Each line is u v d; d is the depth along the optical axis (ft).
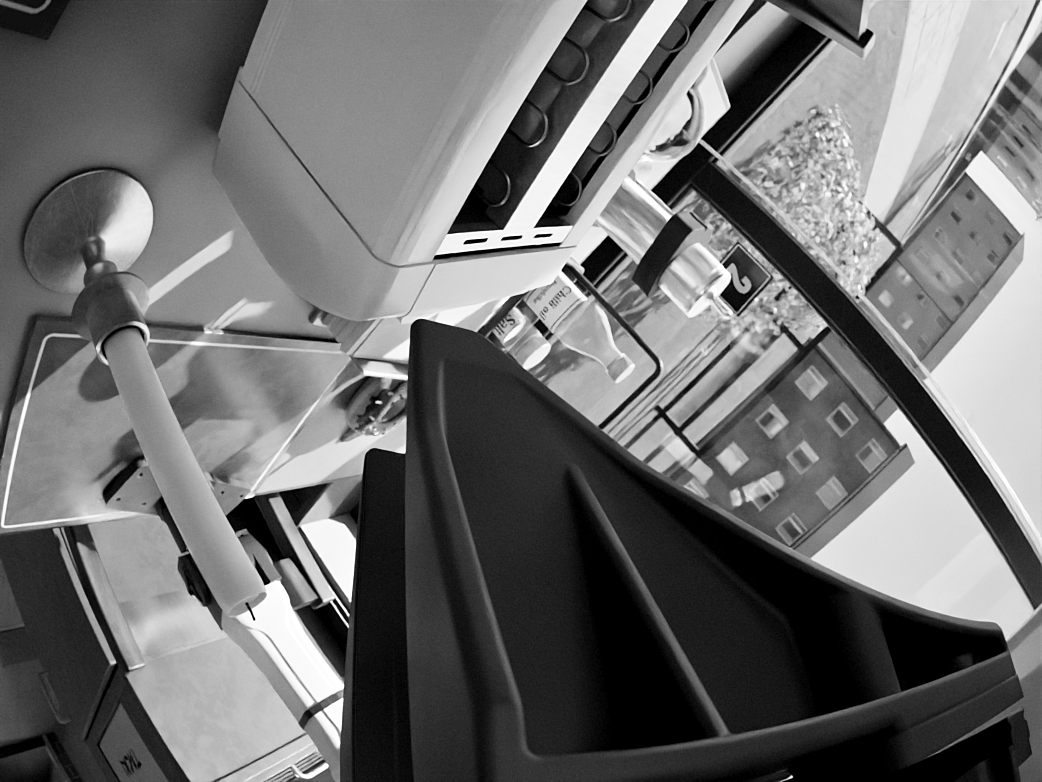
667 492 0.291
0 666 5.777
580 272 2.383
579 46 0.676
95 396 1.249
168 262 1.166
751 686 0.233
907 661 0.256
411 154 0.651
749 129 3.415
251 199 0.902
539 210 0.851
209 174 1.074
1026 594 2.556
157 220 1.059
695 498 0.287
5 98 0.596
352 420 2.229
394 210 0.689
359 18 0.658
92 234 0.904
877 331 3.051
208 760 2.630
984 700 0.195
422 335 0.326
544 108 0.779
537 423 0.309
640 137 0.863
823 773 0.194
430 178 0.655
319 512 4.309
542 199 0.832
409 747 0.294
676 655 0.186
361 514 0.384
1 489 1.155
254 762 2.816
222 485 1.969
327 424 2.294
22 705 7.134
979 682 0.203
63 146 0.762
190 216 1.120
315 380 1.959
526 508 0.265
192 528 0.708
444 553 0.191
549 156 0.757
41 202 0.795
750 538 0.269
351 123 0.705
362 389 2.199
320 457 2.476
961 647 0.243
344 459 2.660
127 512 1.705
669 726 0.172
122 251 1.009
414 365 0.306
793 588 0.262
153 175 0.970
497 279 0.933
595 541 0.249
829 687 0.230
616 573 0.228
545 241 0.944
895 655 0.254
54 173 0.784
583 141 0.776
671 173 3.574
